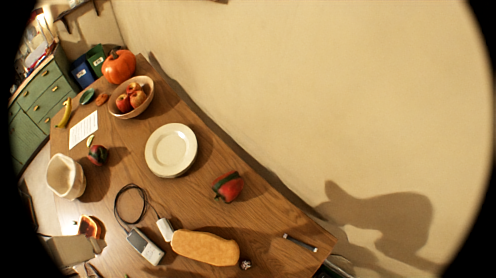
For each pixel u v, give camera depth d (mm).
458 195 97
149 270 281
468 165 81
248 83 343
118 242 308
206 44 368
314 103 248
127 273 254
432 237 149
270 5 197
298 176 417
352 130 220
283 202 448
